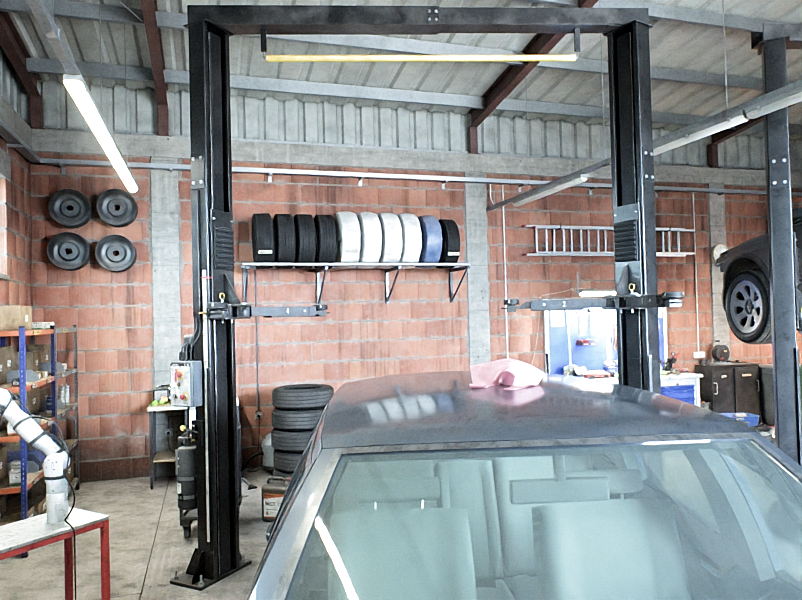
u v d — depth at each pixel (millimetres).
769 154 4926
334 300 7963
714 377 9269
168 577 4417
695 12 6543
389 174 8084
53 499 3041
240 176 7659
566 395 2044
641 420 1655
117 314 7211
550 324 8818
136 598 4093
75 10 5789
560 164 8962
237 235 7631
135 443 7233
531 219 8826
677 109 8964
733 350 9814
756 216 10020
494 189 8667
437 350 8358
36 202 6997
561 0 6070
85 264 7091
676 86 8318
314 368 7865
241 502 5735
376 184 8168
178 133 7587
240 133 7803
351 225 7354
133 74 6934
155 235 7334
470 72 7549
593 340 8894
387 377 3034
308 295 7867
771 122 4922
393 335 8182
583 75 7799
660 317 9366
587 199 9104
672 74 7763
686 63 7712
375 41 6637
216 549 4324
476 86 7906
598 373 8573
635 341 4602
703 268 9685
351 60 4564
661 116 9014
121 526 5554
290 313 4681
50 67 6692
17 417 3093
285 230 7134
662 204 9490
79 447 7059
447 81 7792
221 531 4393
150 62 6937
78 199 7001
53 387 5901
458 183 8511
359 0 6093
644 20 4633
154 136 7359
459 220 8500
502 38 6860
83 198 6987
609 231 9200
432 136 8541
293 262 7281
